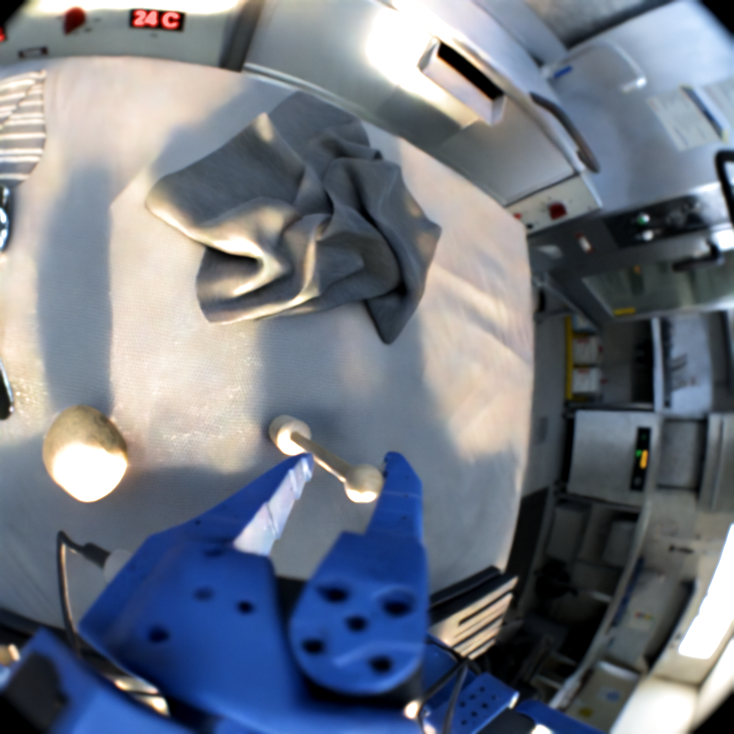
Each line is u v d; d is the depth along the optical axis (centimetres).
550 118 31.9
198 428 15.3
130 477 12.8
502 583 24.4
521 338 32.7
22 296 9.4
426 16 19.1
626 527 146.0
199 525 6.3
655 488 158.0
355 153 19.1
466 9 27.7
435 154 46.7
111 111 11.2
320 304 19.1
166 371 14.5
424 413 23.9
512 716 6.6
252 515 7.1
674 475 144.9
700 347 144.4
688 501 129.2
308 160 18.7
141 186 13.4
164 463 14.0
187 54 22.3
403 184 24.3
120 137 12.1
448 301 26.2
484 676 9.9
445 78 27.5
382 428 21.7
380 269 20.2
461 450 26.1
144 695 6.9
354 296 19.8
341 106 37.8
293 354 18.6
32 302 9.8
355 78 31.5
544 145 37.1
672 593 105.7
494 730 6.0
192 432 15.1
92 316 12.2
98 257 12.3
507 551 30.7
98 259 12.3
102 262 12.4
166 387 14.5
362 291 20.2
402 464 9.8
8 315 8.8
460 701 8.5
